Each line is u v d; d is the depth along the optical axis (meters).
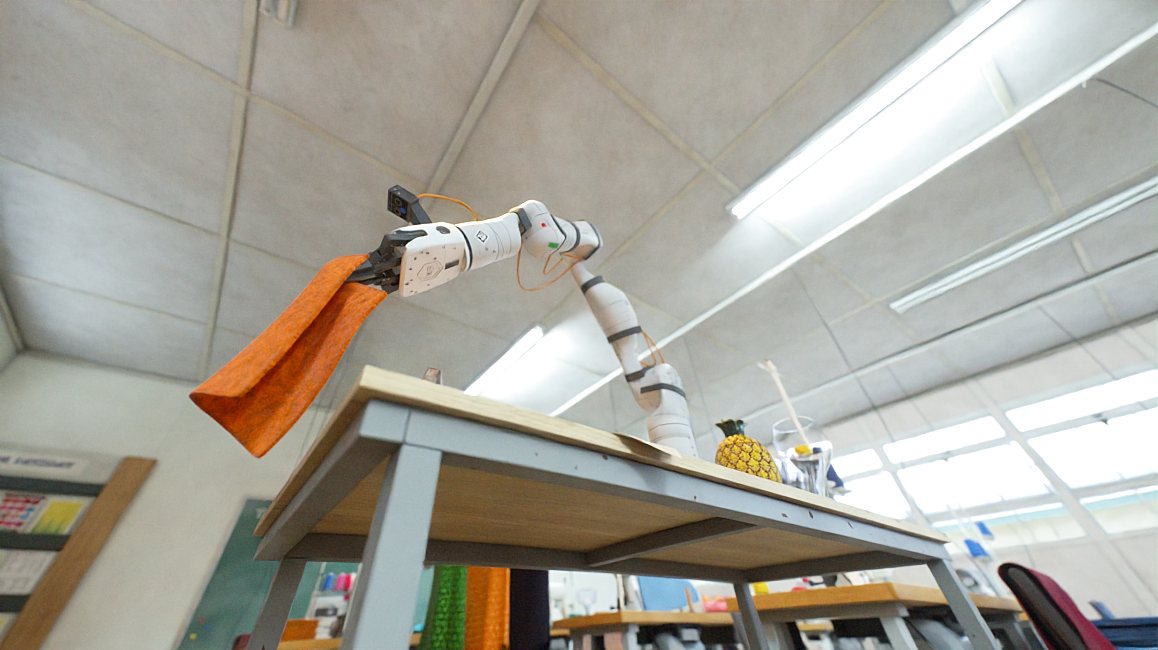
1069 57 2.242
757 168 2.629
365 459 0.329
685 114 2.336
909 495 4.861
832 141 2.434
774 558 1.031
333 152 2.425
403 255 0.529
